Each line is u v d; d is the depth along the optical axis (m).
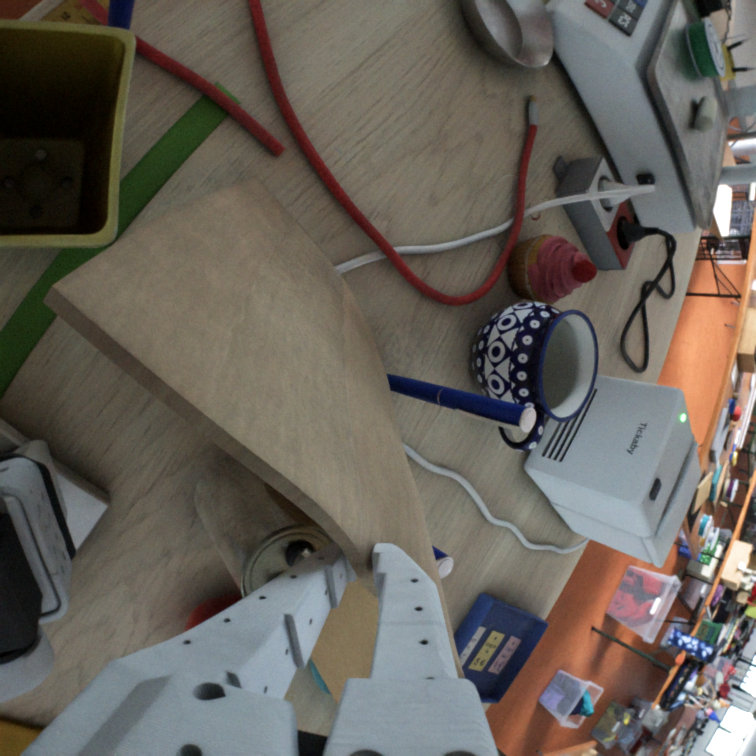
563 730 3.235
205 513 0.229
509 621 0.477
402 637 0.072
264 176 0.252
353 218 0.283
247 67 0.233
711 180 0.454
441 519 0.380
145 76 0.202
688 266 0.667
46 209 0.186
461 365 0.365
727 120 0.491
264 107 0.244
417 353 0.337
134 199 0.213
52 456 0.207
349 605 0.217
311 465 0.099
